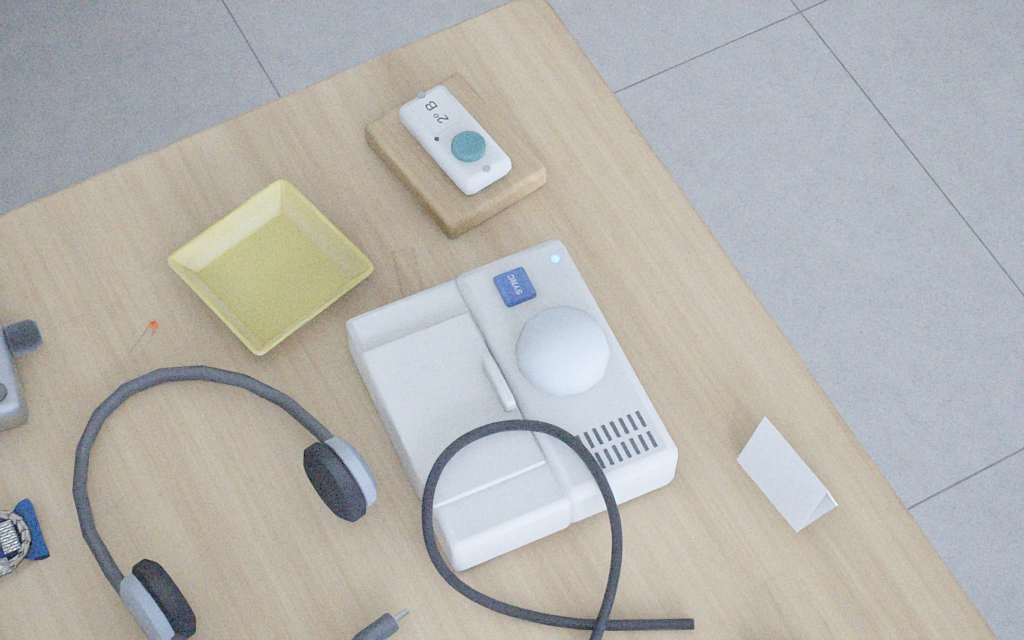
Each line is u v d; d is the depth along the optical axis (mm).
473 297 1032
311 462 982
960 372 2015
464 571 995
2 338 1041
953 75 2214
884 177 2141
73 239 1098
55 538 1003
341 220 1105
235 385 1039
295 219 1096
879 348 2030
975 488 1947
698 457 1028
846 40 2240
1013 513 1933
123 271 1087
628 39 2240
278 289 1075
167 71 2215
